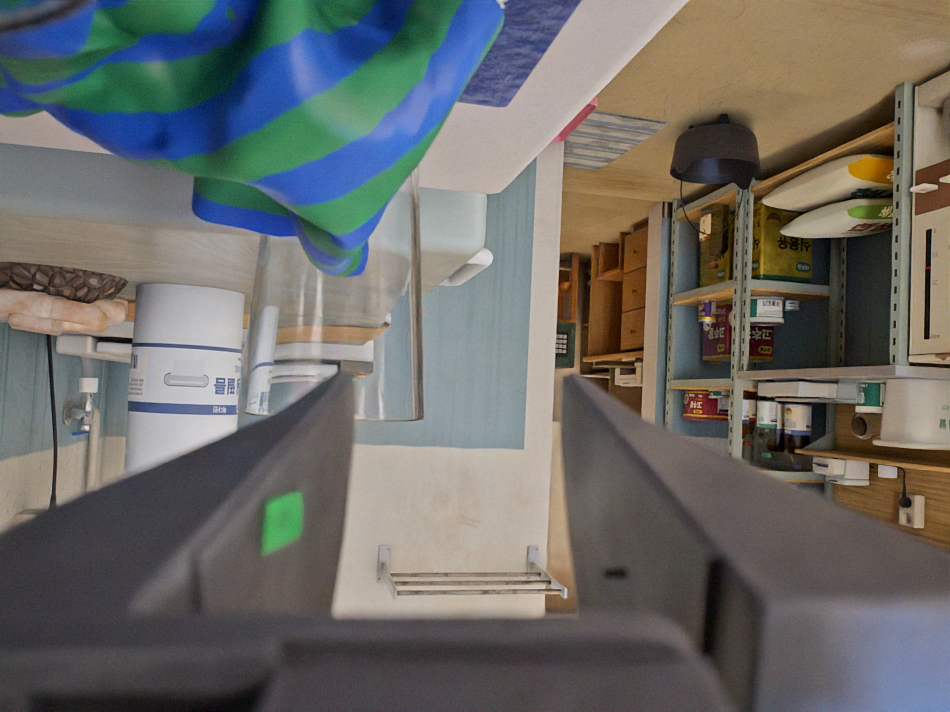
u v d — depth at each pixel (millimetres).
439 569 2129
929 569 63
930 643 59
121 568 61
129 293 881
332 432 113
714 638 67
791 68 2205
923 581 61
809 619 58
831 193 2627
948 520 2543
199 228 503
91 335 1365
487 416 2174
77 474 1733
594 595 107
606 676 51
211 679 50
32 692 50
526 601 2181
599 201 3769
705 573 66
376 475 2100
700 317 3407
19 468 1378
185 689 50
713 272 3501
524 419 2198
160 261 636
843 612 58
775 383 2884
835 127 2645
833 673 59
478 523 2158
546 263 2228
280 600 88
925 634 59
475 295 2179
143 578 59
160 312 777
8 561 62
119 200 487
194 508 73
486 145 393
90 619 54
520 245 2213
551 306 2227
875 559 65
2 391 1281
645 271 3980
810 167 2717
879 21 1917
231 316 811
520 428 2194
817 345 3377
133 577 60
